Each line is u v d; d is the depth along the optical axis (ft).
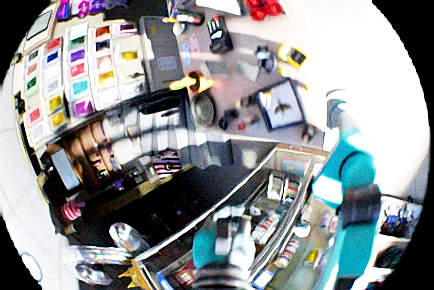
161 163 6.516
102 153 6.003
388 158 0.512
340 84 2.250
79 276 0.760
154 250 1.729
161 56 3.647
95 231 4.775
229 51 1.492
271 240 1.585
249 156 5.950
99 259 1.185
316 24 1.787
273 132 1.595
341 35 1.436
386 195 1.555
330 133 2.951
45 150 3.327
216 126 2.242
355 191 0.586
